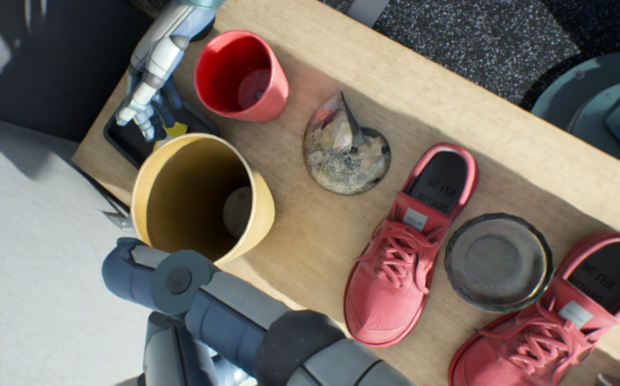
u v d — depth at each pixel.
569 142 0.600
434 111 0.653
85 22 0.819
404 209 0.567
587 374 0.568
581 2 1.549
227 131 0.743
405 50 0.674
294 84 0.718
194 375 0.121
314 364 0.106
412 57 0.670
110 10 0.844
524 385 0.543
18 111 0.815
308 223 0.689
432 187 0.620
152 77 0.542
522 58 1.584
